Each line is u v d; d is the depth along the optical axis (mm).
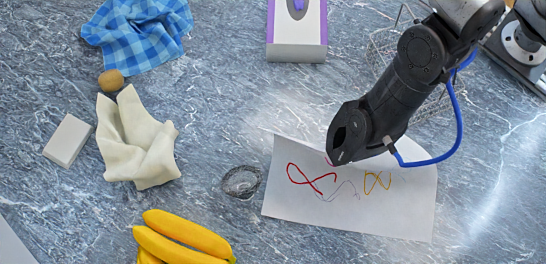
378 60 1024
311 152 932
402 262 864
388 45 1035
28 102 988
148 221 837
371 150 732
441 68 579
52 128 965
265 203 902
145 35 1018
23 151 945
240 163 937
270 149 948
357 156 727
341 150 738
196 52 1032
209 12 1071
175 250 784
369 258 868
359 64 1020
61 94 995
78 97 992
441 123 969
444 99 987
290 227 890
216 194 914
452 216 896
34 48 1041
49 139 956
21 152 944
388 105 657
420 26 580
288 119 972
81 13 1075
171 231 803
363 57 1027
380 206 903
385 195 911
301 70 1014
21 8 1085
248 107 982
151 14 1037
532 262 858
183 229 797
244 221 894
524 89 1000
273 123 969
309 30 973
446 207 903
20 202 904
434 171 887
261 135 959
